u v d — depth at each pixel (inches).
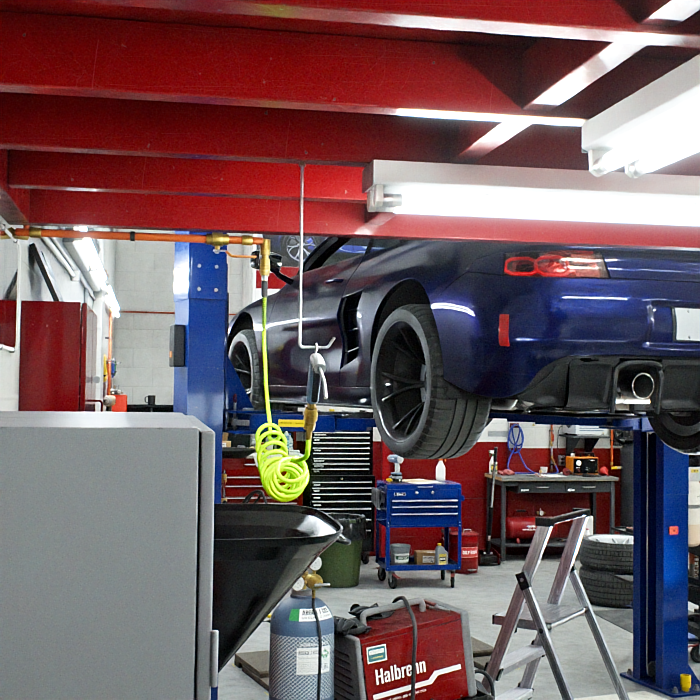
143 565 45.61
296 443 458.02
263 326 116.39
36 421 50.93
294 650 145.25
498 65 67.91
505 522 455.83
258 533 113.24
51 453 45.09
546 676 273.90
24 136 78.67
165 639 45.68
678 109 59.03
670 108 58.97
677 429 215.19
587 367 163.70
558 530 476.29
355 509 437.46
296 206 116.44
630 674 274.08
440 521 392.21
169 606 45.75
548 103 66.58
